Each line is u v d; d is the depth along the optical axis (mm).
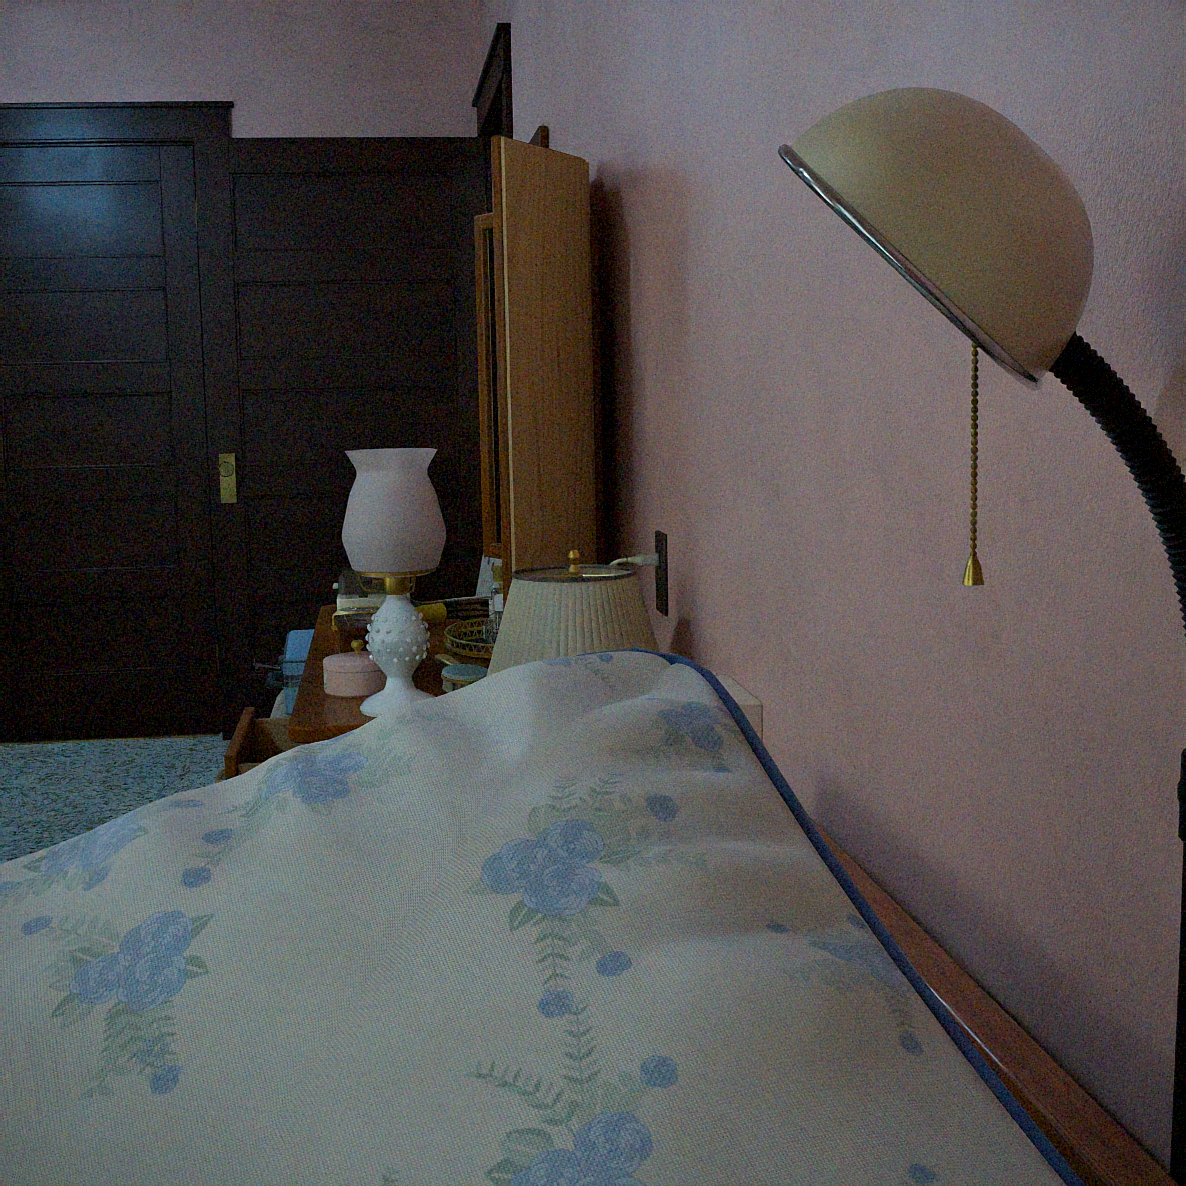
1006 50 948
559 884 474
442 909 472
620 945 454
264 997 457
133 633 5496
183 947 480
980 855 1043
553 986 442
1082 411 866
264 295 5254
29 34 5190
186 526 5462
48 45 5203
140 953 483
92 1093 443
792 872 491
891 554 1207
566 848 491
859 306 1263
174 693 5529
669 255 2071
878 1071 424
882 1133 407
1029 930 965
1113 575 836
